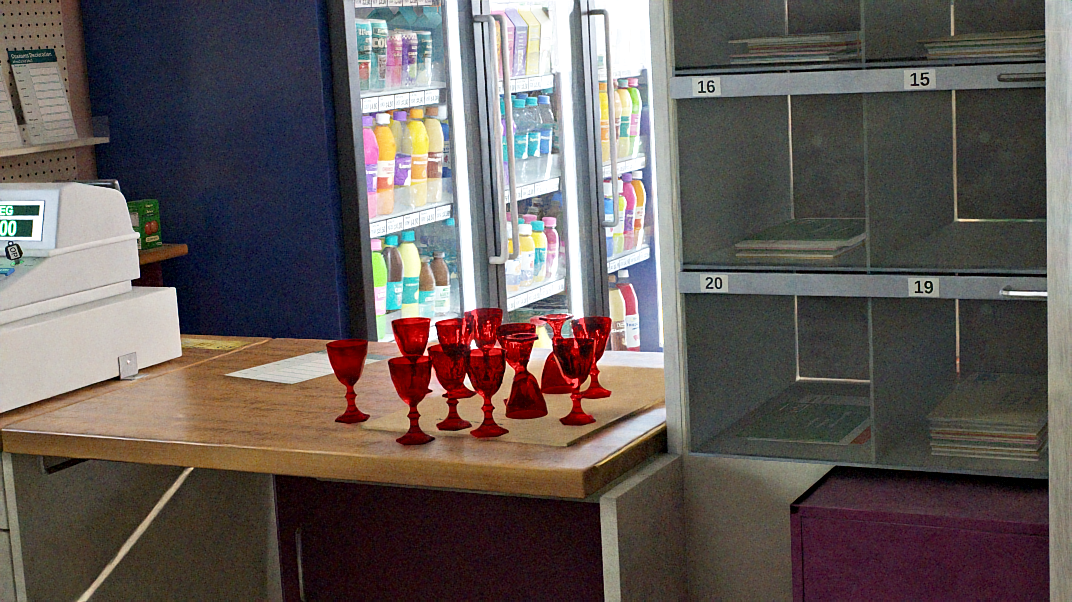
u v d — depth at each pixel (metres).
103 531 2.498
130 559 2.553
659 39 2.031
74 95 4.048
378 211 4.130
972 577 1.643
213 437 2.178
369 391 2.400
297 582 2.878
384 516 2.778
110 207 2.602
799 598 1.725
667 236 2.071
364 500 2.790
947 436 1.765
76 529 2.447
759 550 2.086
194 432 2.211
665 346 2.097
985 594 1.640
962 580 1.647
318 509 2.833
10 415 2.375
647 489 2.013
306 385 2.464
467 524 2.710
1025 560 1.617
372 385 2.439
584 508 2.613
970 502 1.684
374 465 2.045
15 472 2.336
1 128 3.767
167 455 2.182
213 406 2.360
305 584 2.871
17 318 2.445
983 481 1.754
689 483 2.112
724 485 2.092
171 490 2.634
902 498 1.710
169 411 2.344
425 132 4.254
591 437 2.069
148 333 2.636
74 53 4.045
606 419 2.136
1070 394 0.503
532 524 2.658
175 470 2.642
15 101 3.856
